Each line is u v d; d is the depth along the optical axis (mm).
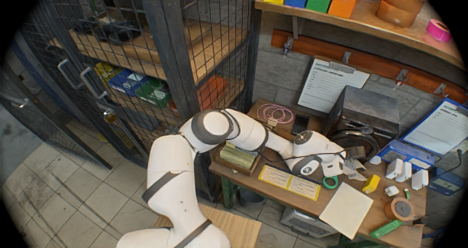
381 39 681
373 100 764
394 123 689
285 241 1472
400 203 746
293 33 812
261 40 917
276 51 928
